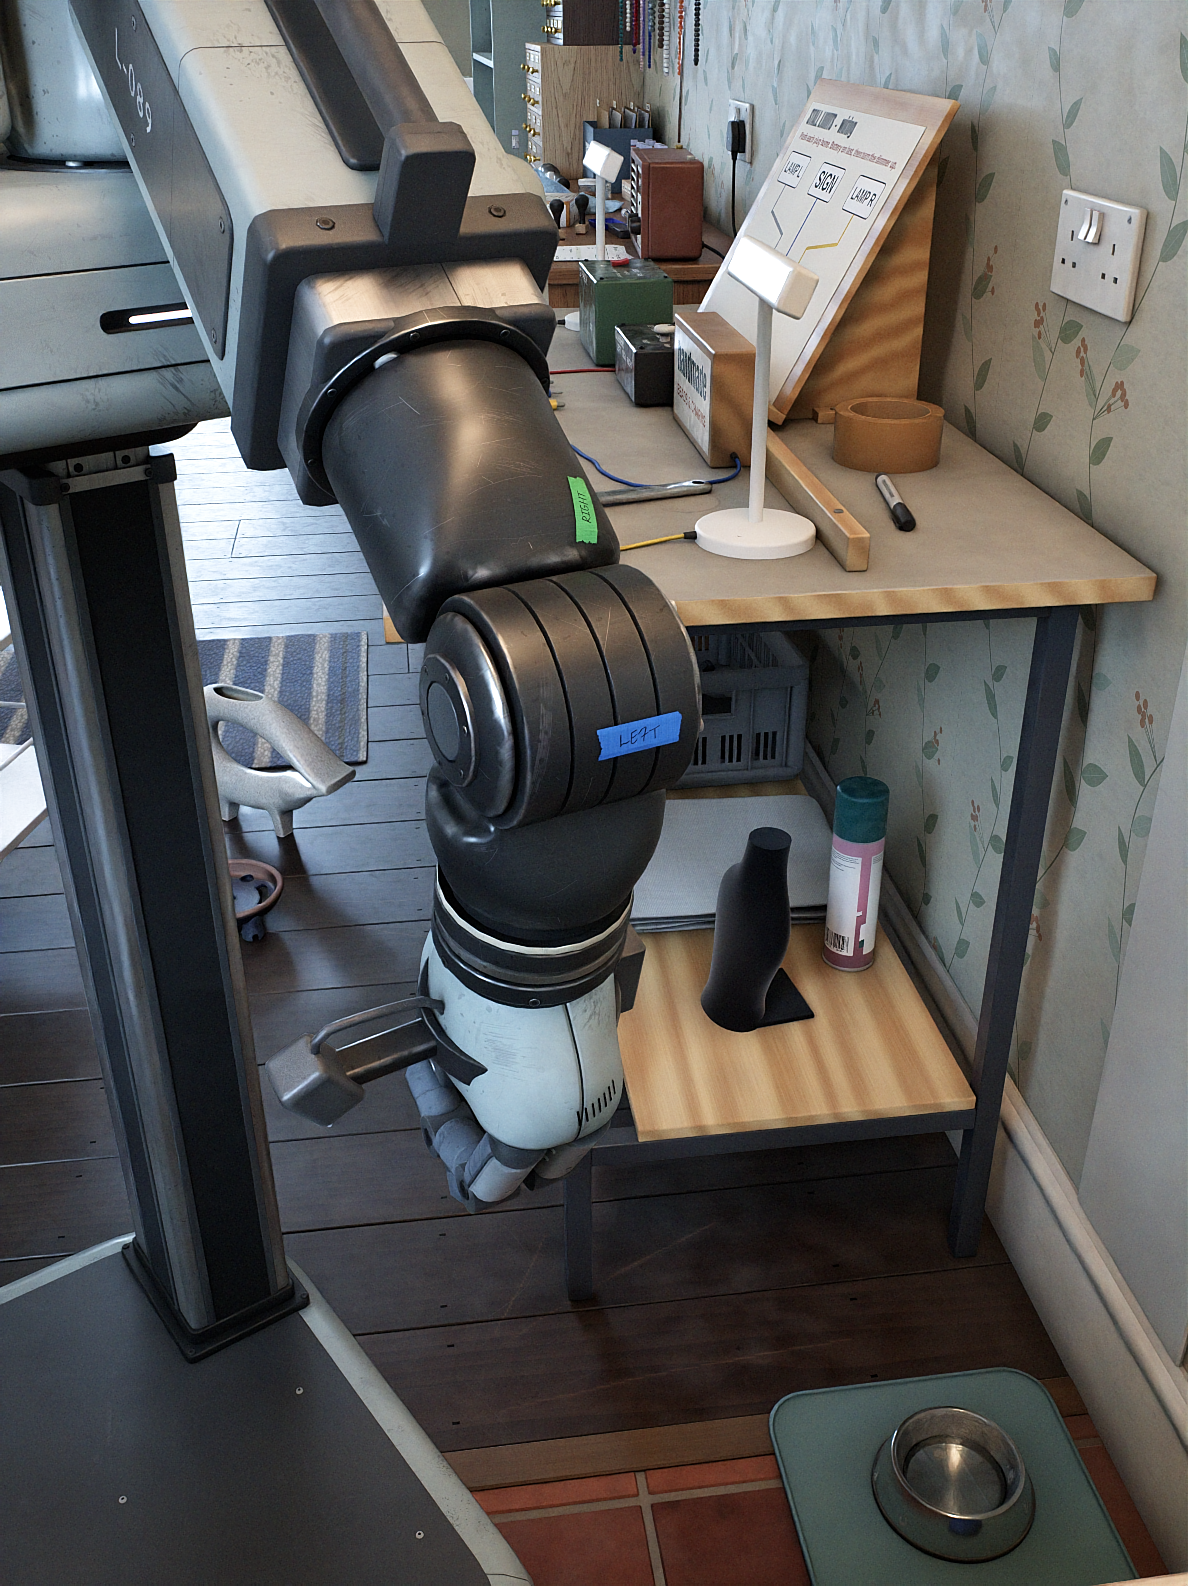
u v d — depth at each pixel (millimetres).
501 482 389
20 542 854
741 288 1793
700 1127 1408
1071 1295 1392
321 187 407
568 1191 1423
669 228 2251
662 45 2683
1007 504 1316
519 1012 442
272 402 436
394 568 391
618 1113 1746
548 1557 1247
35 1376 1093
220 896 972
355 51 400
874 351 1562
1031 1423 1357
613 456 1458
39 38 543
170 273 534
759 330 1149
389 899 2163
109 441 782
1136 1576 1220
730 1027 1534
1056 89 1288
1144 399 1175
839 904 1593
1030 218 1359
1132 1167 1276
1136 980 1246
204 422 4615
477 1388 1400
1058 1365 1420
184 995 985
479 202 418
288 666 2908
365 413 399
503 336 413
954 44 1507
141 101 467
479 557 387
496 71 3596
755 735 1981
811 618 1131
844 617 1135
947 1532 1233
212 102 414
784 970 1620
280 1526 984
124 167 553
